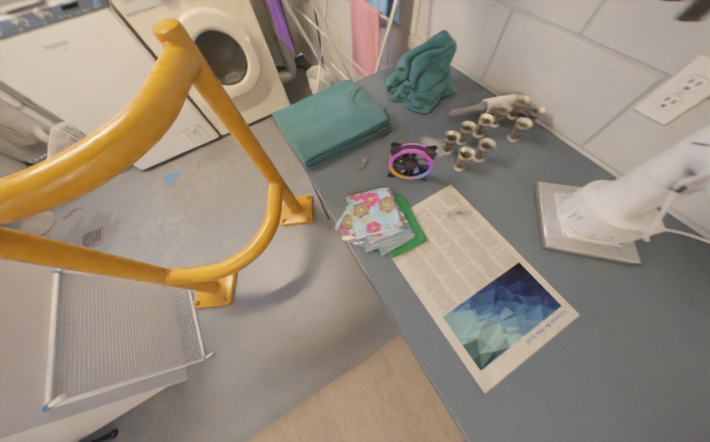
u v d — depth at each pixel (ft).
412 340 1.489
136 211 5.353
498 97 2.261
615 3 1.495
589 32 1.663
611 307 1.494
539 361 1.390
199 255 4.721
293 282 4.326
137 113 1.531
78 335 2.688
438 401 3.367
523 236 1.754
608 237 1.553
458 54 2.675
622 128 1.763
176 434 3.408
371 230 1.779
